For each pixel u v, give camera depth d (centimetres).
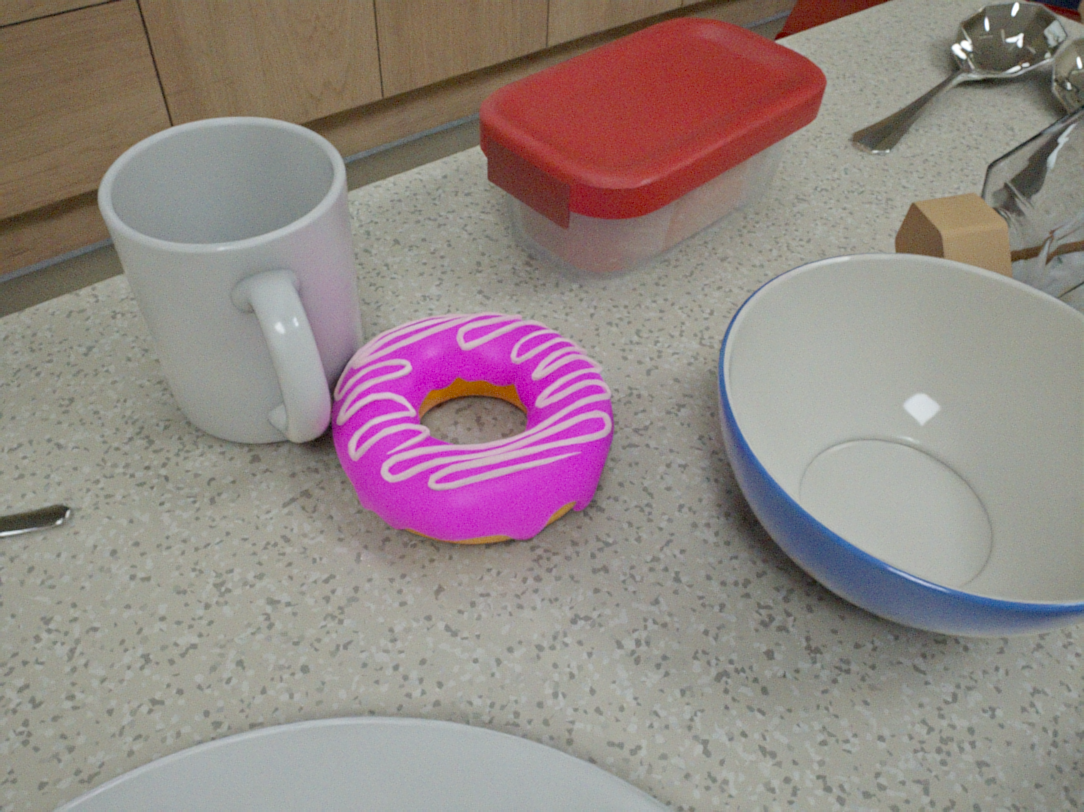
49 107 135.0
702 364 38.3
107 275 155.5
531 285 41.4
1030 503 31.5
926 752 27.0
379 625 29.1
